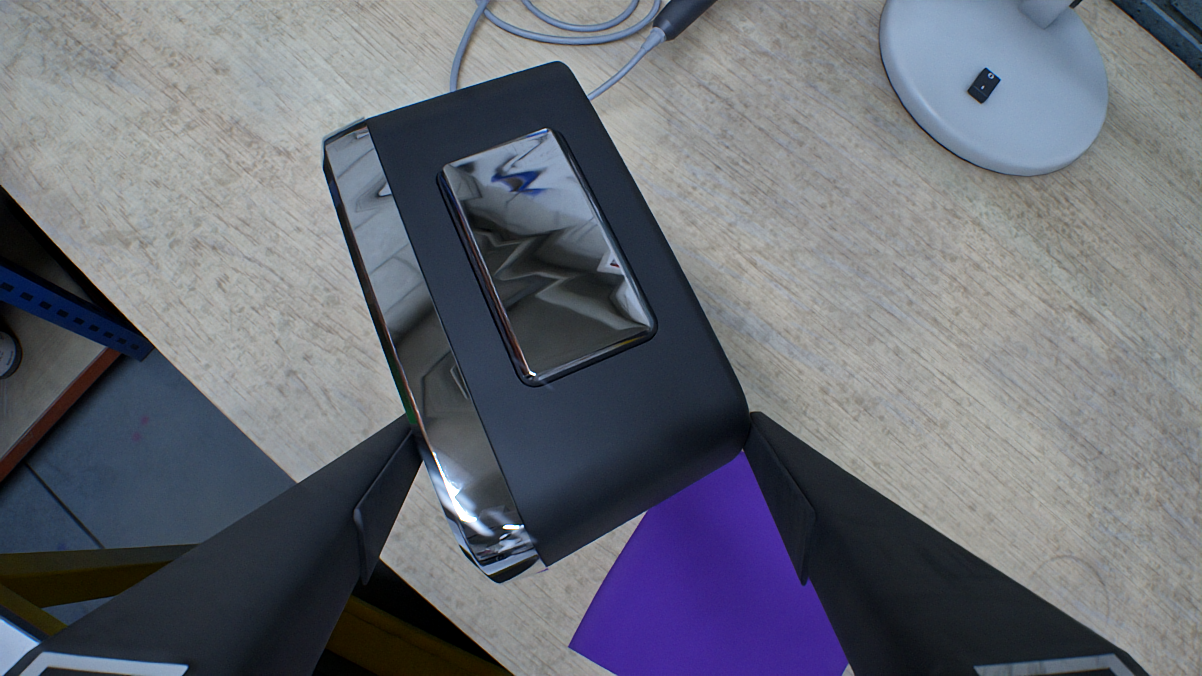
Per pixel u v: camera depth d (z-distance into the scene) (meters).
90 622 0.077
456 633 1.052
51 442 1.048
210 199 0.378
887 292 0.408
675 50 0.433
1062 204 0.439
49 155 0.374
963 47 0.432
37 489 1.028
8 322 0.990
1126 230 0.440
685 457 0.149
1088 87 0.442
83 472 1.043
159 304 0.361
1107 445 0.401
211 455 1.074
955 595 0.089
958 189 0.432
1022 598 0.088
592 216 0.157
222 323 0.362
